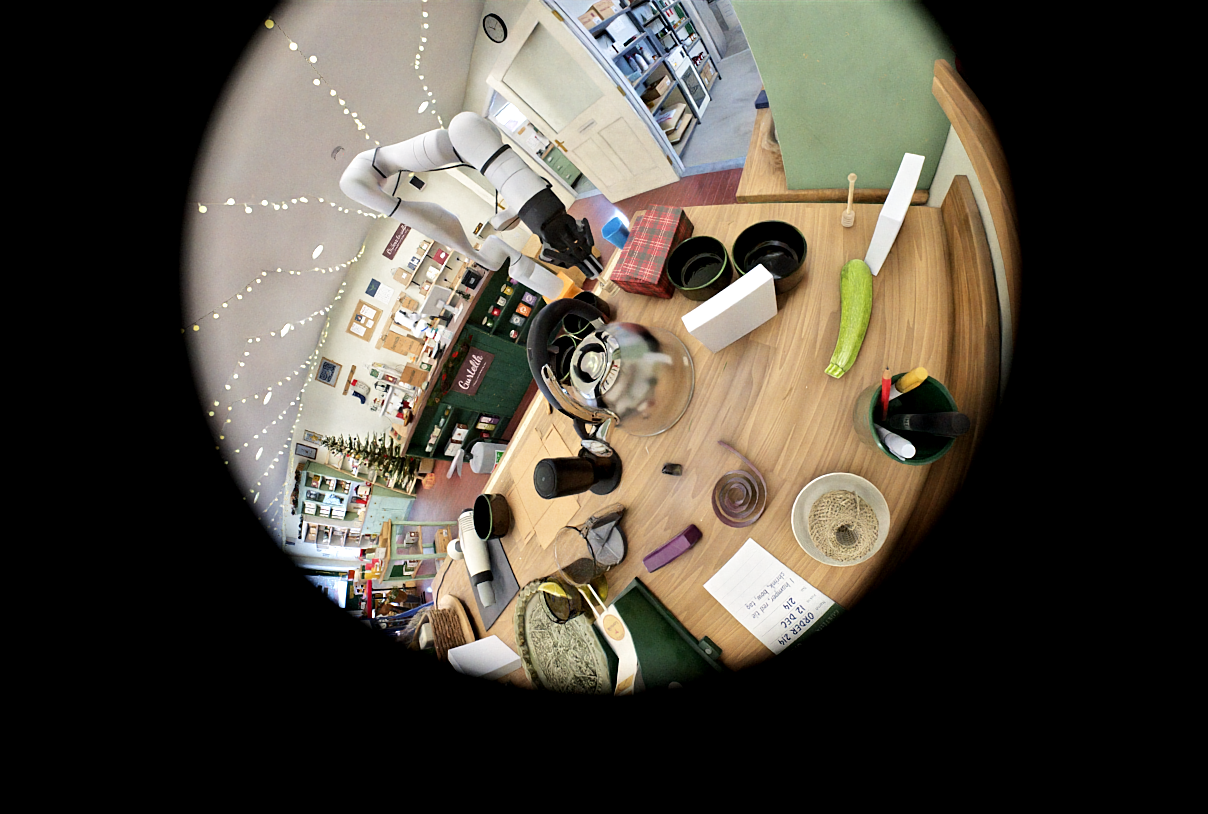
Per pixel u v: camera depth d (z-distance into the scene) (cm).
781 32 18.8
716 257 41.1
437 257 287.0
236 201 37.4
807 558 10.7
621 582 19.8
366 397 242.9
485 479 172.8
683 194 197.1
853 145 25.3
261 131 36.1
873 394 12.1
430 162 32.4
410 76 113.4
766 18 18.3
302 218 92.2
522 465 47.1
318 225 115.3
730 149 182.1
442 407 165.6
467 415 181.1
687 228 49.1
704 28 270.8
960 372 8.3
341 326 219.2
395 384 250.2
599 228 271.5
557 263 35.5
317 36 34.0
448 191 295.9
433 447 151.0
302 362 161.5
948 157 13.1
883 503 8.7
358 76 70.6
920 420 8.1
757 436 23.3
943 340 11.6
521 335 208.3
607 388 27.9
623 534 25.0
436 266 302.7
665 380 29.7
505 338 188.6
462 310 172.5
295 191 74.8
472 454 107.8
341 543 153.0
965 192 9.9
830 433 17.4
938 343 12.0
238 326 55.0
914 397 11.1
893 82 13.7
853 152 26.3
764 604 9.6
